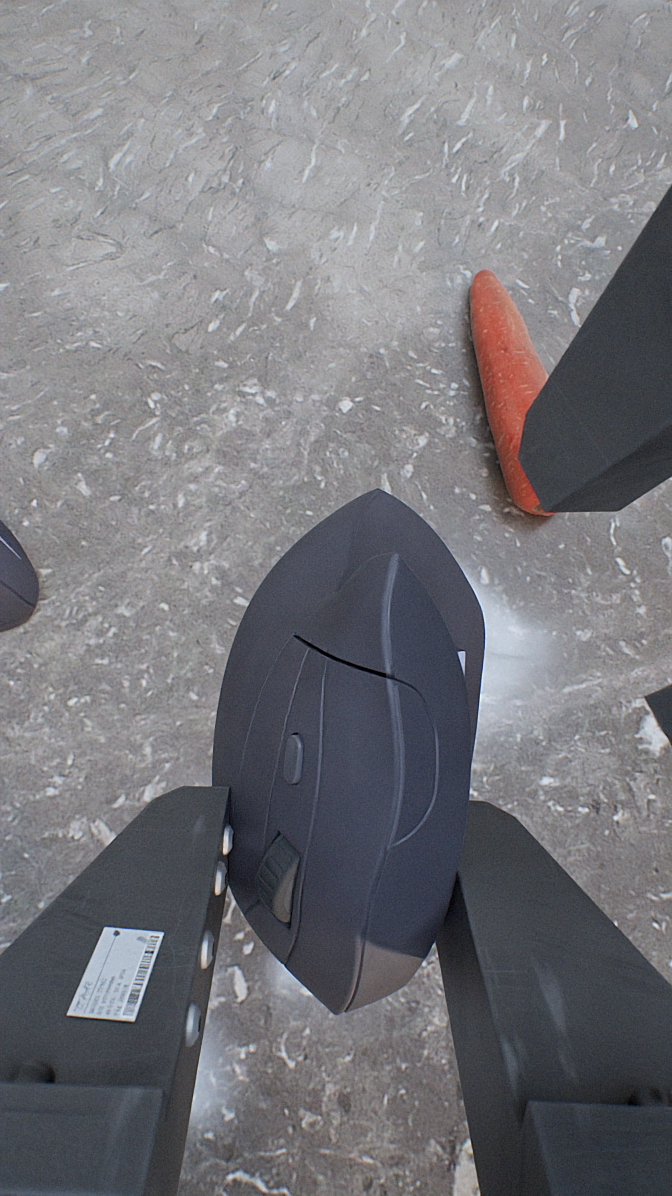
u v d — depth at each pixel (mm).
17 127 464
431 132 502
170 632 380
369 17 528
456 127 506
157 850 140
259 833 148
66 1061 99
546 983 117
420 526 197
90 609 379
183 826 146
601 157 513
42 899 337
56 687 366
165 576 388
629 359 105
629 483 121
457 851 138
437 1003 343
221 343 434
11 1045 101
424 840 131
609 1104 98
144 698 369
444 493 421
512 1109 97
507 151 504
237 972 337
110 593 382
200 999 124
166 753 362
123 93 482
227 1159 315
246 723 154
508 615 404
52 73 480
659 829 378
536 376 412
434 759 129
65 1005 108
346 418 428
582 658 401
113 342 426
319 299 451
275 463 415
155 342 429
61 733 359
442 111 509
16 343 419
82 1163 81
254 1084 325
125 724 364
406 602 126
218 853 141
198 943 120
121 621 379
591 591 414
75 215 449
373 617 123
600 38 550
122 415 413
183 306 438
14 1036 102
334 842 131
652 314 103
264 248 457
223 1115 320
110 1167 81
